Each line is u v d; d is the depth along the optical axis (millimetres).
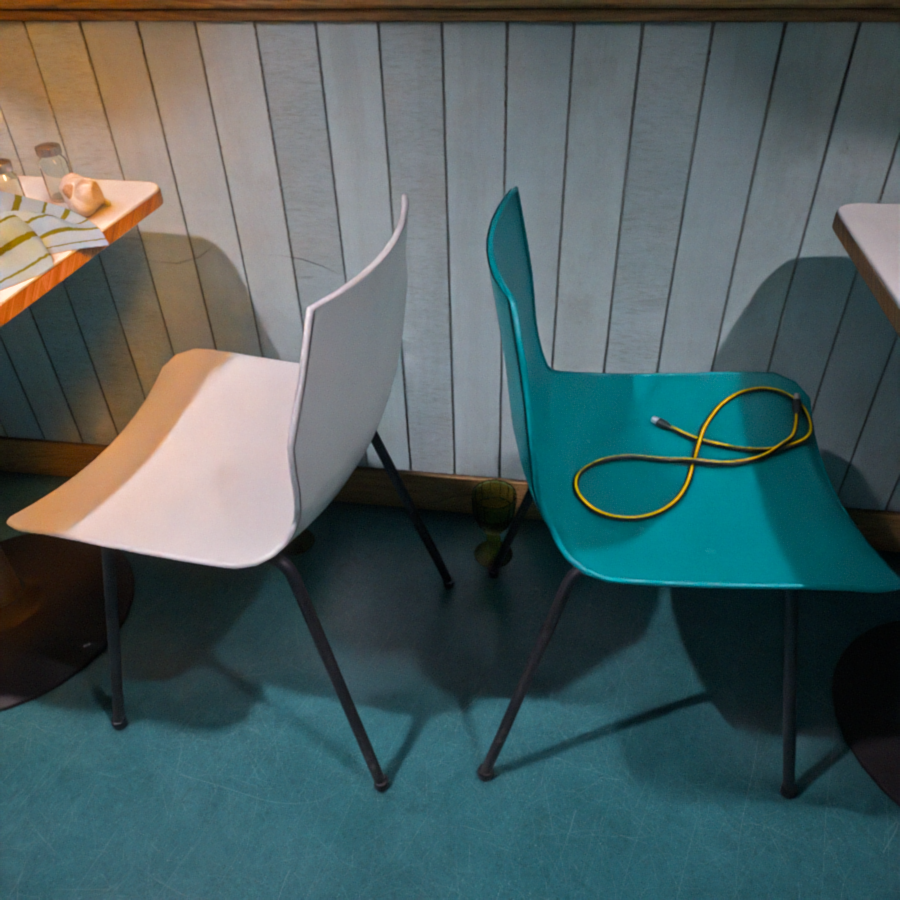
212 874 1121
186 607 1519
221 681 1381
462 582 1553
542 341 1428
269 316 1490
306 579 1570
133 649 1442
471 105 1196
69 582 1548
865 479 1500
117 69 1249
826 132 1141
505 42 1136
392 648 1429
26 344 1628
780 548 964
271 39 1185
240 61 1211
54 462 1824
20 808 1206
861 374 1367
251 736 1294
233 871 1123
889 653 1375
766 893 1082
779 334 1346
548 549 1619
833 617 1460
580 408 1219
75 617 1481
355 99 1219
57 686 1380
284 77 1216
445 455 1630
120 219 1158
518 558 1601
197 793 1218
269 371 1312
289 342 1519
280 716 1322
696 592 1517
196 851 1147
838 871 1103
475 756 1256
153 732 1304
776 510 1033
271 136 1276
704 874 1104
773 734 1273
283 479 1121
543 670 1383
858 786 1200
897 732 1251
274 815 1187
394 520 1701
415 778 1228
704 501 1058
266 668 1401
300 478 868
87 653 1425
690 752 1252
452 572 1575
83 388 1678
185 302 1501
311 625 1065
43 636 1443
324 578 1570
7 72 1281
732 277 1299
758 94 1125
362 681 1374
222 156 1314
